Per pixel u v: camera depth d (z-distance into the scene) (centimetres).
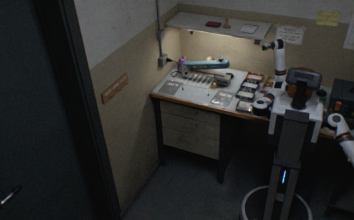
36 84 190.1
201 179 321.1
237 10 278.0
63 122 218.0
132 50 245.0
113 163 256.8
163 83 293.2
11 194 183.0
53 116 208.4
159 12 264.3
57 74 200.9
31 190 205.5
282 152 204.5
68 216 246.1
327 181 313.9
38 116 197.0
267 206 234.4
